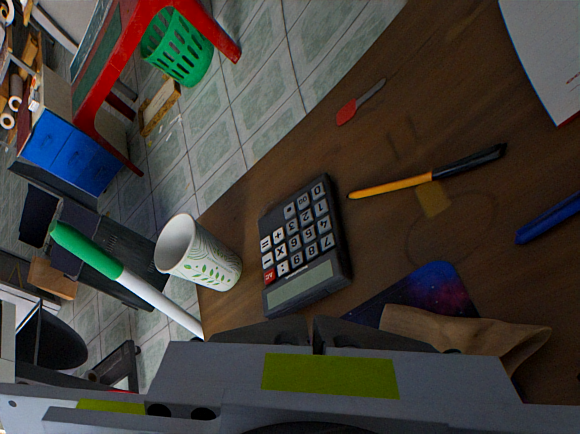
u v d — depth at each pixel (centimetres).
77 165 277.1
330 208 51.6
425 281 43.2
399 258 45.7
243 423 10.0
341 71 164.7
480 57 44.5
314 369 10.2
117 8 211.3
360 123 52.0
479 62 44.4
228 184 203.9
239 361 12.6
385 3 158.0
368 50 53.4
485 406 10.1
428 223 44.0
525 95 41.2
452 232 42.1
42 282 299.5
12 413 15.2
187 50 220.9
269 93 192.1
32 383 188.0
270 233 58.3
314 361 10.4
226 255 61.0
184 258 56.9
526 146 39.9
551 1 42.0
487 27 44.9
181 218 59.8
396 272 45.8
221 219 68.8
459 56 45.8
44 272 299.2
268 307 55.2
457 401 10.3
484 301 39.2
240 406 9.7
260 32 203.7
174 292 222.9
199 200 219.0
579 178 37.2
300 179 57.7
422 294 43.2
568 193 37.3
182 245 63.7
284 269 55.0
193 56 223.8
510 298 37.8
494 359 11.3
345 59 164.5
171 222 60.7
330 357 10.4
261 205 62.5
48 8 250.1
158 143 258.2
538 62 41.0
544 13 42.0
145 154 268.0
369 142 50.6
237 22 218.2
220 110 217.3
